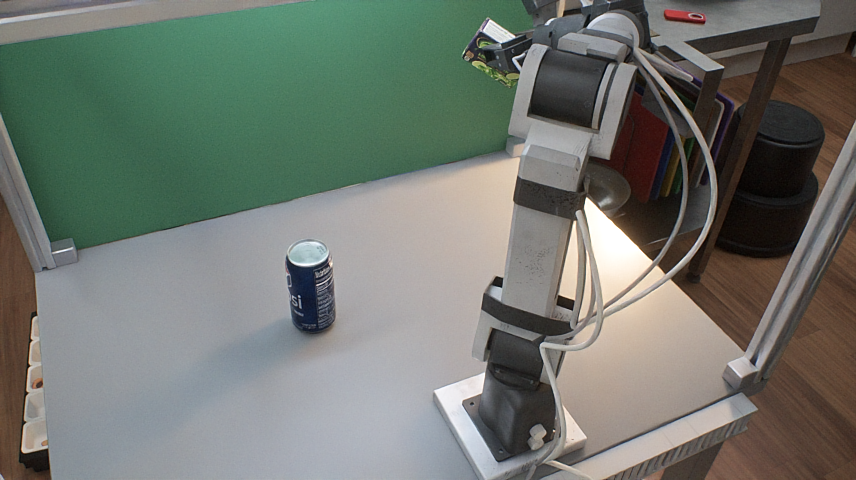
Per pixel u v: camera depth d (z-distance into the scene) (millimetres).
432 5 1077
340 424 852
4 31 307
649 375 929
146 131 1001
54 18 312
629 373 931
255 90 1036
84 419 840
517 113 622
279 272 1047
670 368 940
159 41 934
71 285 1008
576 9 1682
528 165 612
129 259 1054
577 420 871
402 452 826
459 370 923
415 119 1192
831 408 1944
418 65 1131
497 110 1257
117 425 836
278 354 929
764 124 2286
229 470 798
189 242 1089
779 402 1953
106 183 1021
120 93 952
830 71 3545
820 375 2033
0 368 1924
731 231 2402
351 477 799
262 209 1158
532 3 902
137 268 1040
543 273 677
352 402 877
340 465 810
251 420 850
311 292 906
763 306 2239
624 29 741
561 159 603
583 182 642
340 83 1089
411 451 828
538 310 709
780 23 1683
